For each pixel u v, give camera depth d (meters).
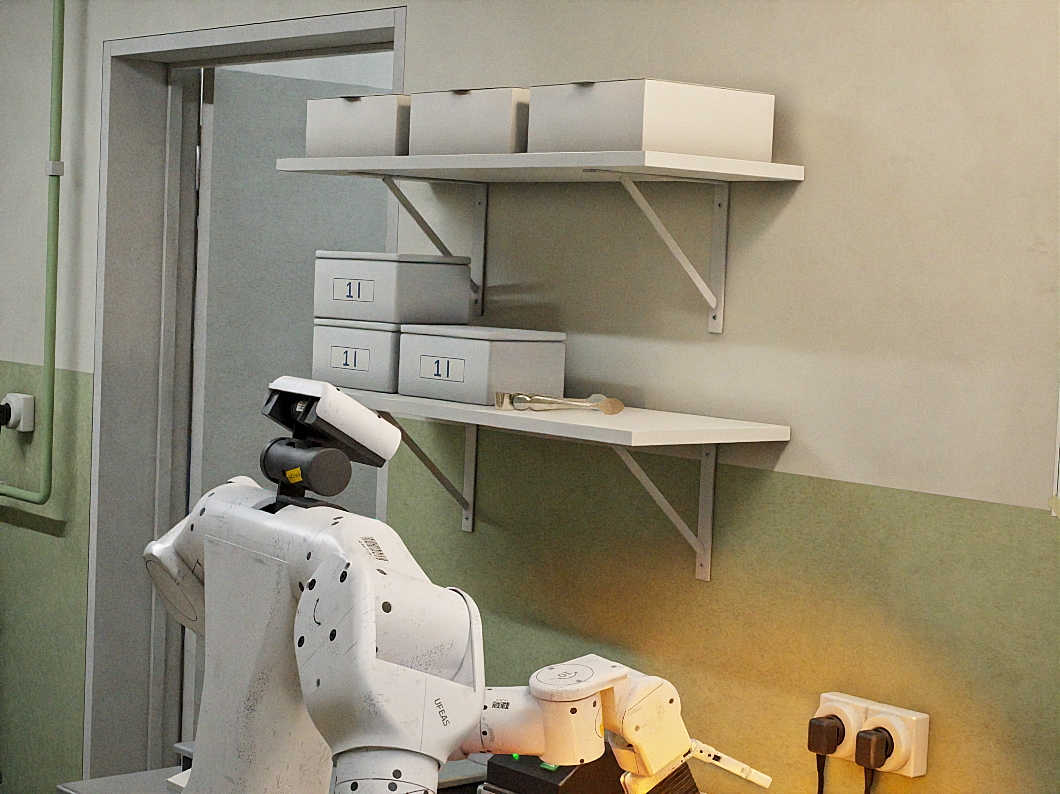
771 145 2.503
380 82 5.959
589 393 2.819
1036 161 2.247
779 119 2.540
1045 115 2.237
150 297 3.951
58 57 3.889
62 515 4.021
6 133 4.191
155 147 3.931
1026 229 2.258
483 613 3.004
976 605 2.316
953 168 2.334
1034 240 2.250
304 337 4.165
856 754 2.358
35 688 4.119
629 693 2.247
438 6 3.071
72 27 3.966
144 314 3.945
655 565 2.721
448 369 2.709
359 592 1.682
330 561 1.736
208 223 3.976
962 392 2.328
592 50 2.806
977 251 2.310
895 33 2.397
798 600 2.525
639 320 2.740
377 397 2.733
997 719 2.295
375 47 3.412
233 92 3.989
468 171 2.664
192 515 2.028
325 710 1.671
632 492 2.754
